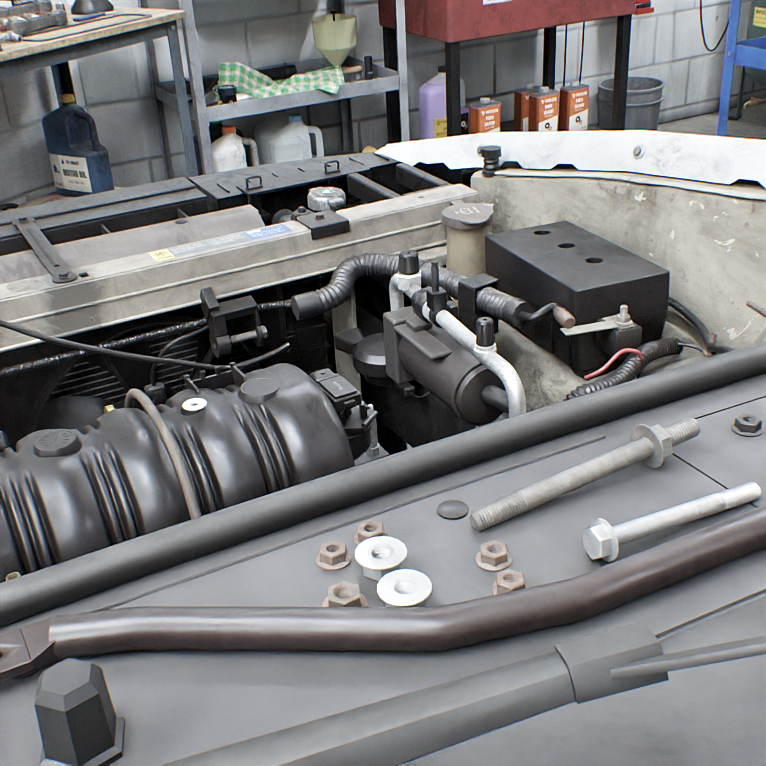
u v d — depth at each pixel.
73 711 0.395
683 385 0.637
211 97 3.376
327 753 0.312
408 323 1.188
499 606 0.455
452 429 1.315
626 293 1.133
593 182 1.303
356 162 1.597
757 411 0.626
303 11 3.597
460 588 0.495
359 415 0.909
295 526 0.546
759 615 0.427
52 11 2.720
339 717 0.328
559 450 0.596
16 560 0.735
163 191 1.495
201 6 3.424
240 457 0.805
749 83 4.729
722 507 0.532
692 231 1.187
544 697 0.307
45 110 3.244
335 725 0.323
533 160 1.423
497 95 4.111
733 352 0.660
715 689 0.374
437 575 0.504
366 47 3.759
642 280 1.133
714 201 1.147
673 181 1.219
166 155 3.539
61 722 0.397
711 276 1.181
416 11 3.430
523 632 0.460
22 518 0.748
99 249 1.329
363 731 0.313
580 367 1.157
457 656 0.454
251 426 0.829
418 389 1.378
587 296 1.116
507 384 1.003
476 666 0.448
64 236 1.405
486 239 1.304
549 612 0.457
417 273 1.201
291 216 1.403
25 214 1.432
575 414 0.608
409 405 1.412
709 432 0.608
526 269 1.213
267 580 0.508
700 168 1.197
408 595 0.475
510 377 1.003
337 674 0.448
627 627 0.320
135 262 1.239
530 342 1.262
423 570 0.508
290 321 1.428
